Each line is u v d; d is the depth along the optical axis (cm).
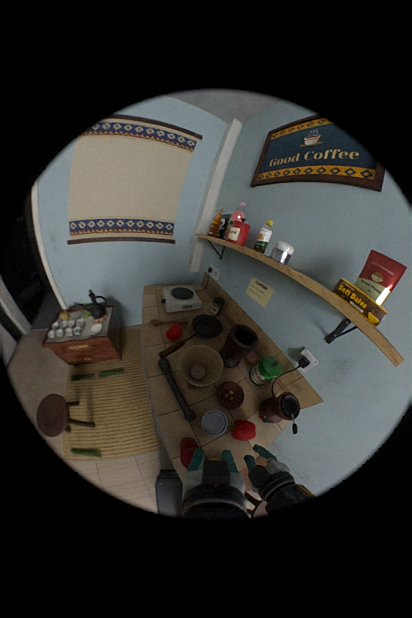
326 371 26.6
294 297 38.7
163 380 35.4
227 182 60.2
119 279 87.7
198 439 21.4
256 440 22.6
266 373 37.1
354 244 17.3
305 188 23.7
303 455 20.9
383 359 10.7
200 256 105.3
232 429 24.9
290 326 40.8
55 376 36.8
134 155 29.9
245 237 43.3
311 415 26.9
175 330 49.8
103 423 36.8
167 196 64.2
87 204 36.0
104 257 68.6
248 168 41.5
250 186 45.1
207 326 66.4
